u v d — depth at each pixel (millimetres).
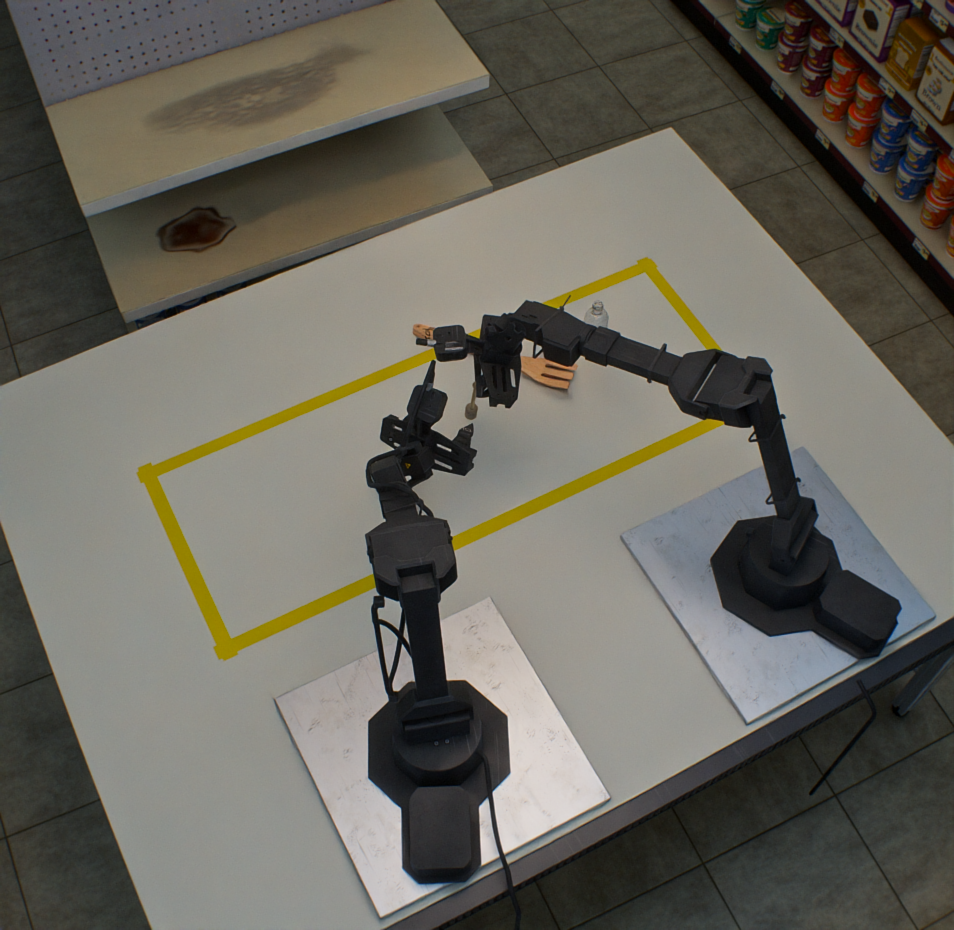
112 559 1888
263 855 1634
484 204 2306
